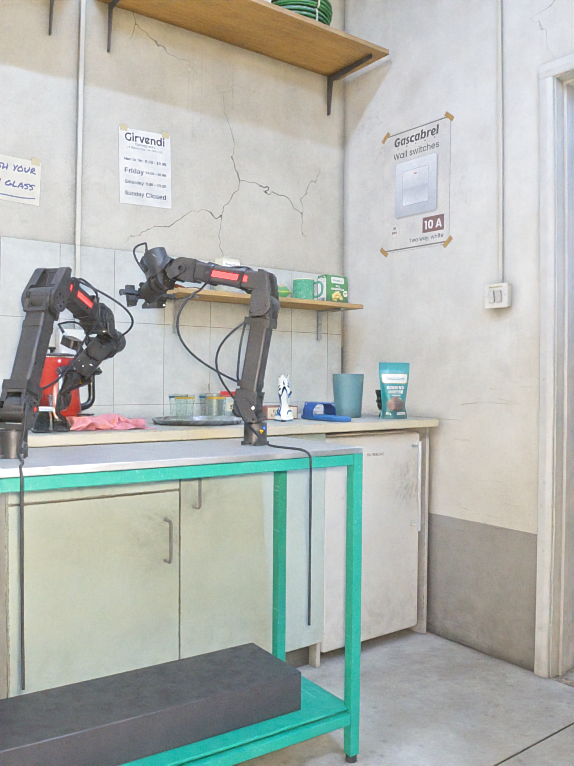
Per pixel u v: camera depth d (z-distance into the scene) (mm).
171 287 1900
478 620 2549
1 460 1435
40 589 1810
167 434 1996
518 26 2418
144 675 1737
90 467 1394
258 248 2893
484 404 2538
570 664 2373
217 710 1635
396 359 2899
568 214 2321
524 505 2398
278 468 1650
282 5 2677
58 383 2057
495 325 2501
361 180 3076
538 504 2337
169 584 2035
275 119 2940
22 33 2312
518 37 2419
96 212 2476
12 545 1768
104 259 2485
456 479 2640
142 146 2578
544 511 2318
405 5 2860
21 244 2311
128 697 1613
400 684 2263
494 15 2500
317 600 2368
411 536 2676
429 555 2745
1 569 1808
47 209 2372
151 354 2598
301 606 2327
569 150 2326
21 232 2320
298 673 1766
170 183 2648
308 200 3048
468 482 2594
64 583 1849
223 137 2788
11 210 2300
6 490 1304
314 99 3066
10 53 2290
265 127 2910
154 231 2612
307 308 2984
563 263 2324
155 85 2608
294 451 1676
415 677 2317
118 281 2518
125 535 1953
